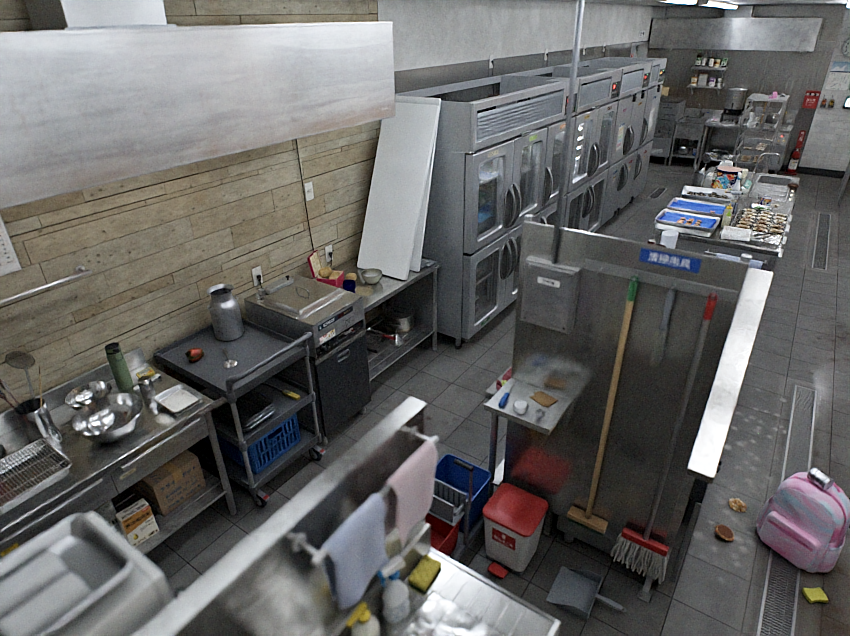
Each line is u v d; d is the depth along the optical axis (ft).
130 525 8.386
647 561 7.873
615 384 6.992
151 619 3.466
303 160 11.603
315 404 10.958
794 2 24.059
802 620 7.930
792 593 8.325
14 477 7.018
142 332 9.571
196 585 3.543
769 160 26.061
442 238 13.397
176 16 8.576
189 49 6.091
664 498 7.446
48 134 5.171
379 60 8.694
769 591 8.372
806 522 8.425
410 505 4.869
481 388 13.220
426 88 14.156
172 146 6.240
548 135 15.067
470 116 11.612
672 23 28.841
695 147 33.248
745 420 11.954
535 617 5.427
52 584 3.284
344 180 12.829
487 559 9.013
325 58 7.763
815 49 28.028
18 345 7.958
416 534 5.885
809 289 17.598
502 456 11.146
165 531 8.832
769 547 9.063
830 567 8.417
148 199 9.014
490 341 15.140
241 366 9.529
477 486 9.615
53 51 5.016
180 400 8.687
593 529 8.257
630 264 6.379
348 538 4.139
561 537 9.364
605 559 8.956
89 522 3.646
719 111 31.650
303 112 7.701
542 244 6.947
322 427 11.200
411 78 13.834
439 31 14.264
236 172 10.299
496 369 13.924
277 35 6.997
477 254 13.413
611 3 23.880
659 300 6.352
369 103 8.775
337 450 11.401
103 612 3.217
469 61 15.814
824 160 29.745
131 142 5.843
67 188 5.441
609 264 6.517
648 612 8.125
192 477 9.365
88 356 8.882
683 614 8.079
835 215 24.087
